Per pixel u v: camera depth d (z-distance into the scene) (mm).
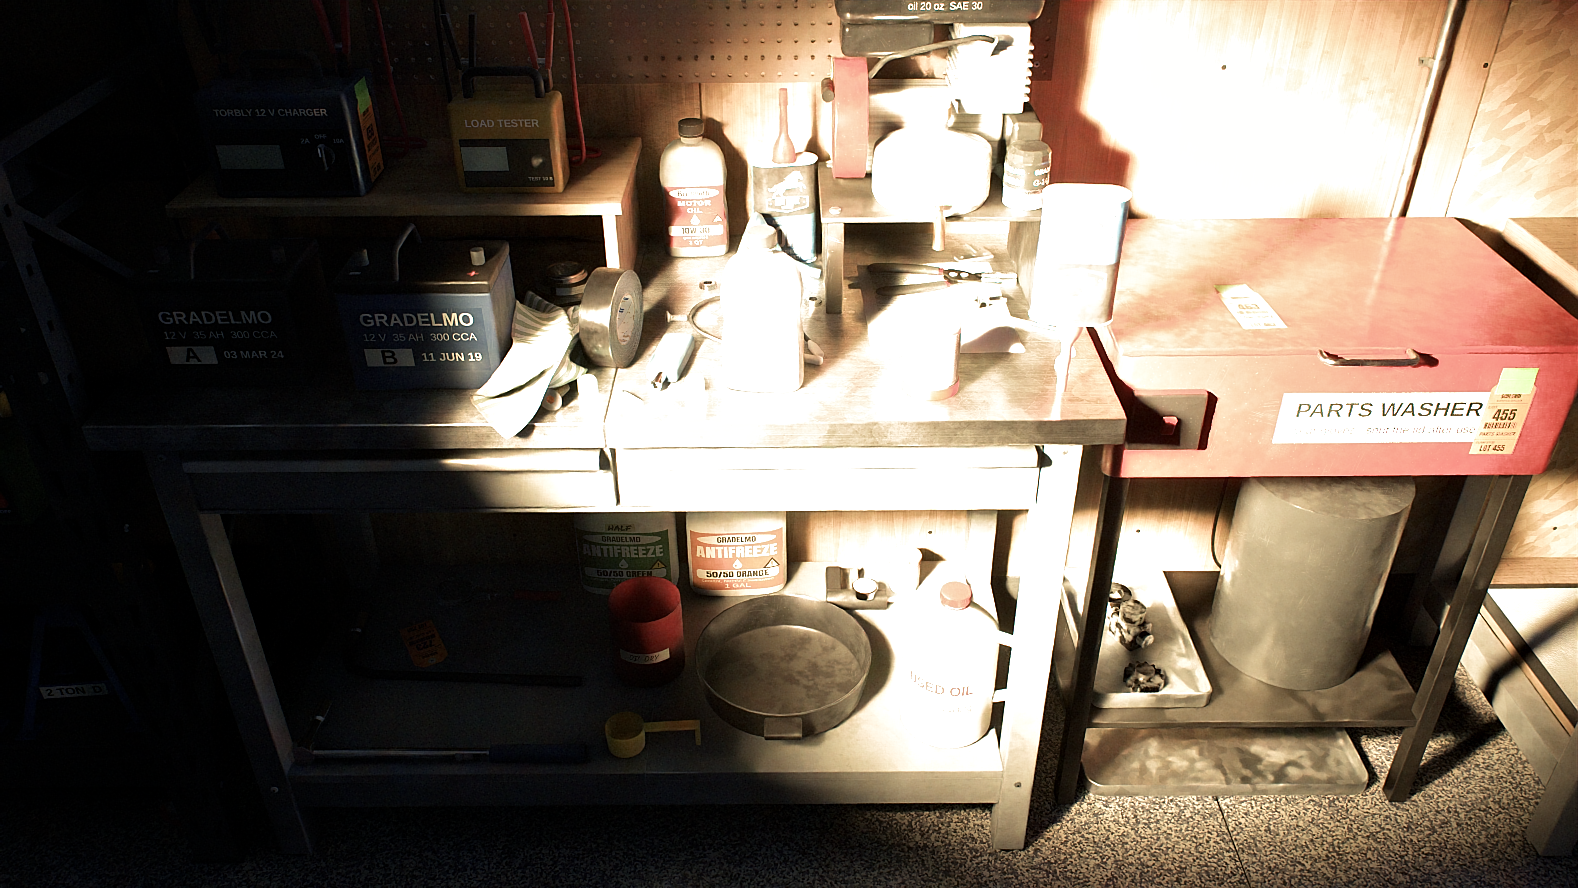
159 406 1573
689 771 1935
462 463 1579
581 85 1908
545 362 1578
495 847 2058
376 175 1765
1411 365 1594
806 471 1623
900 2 1658
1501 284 1779
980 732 1974
